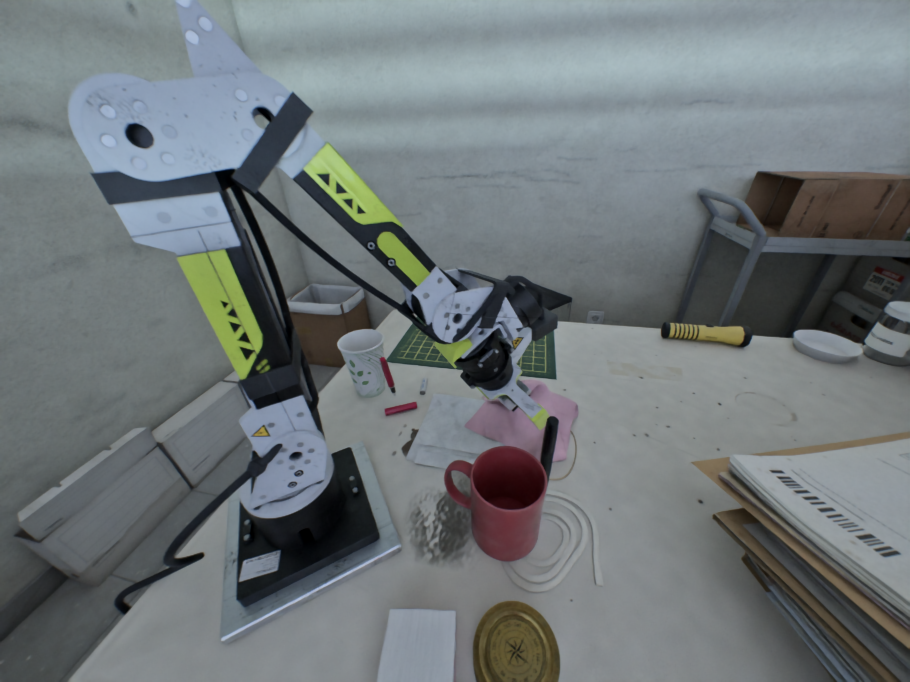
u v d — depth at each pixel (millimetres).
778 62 1135
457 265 1771
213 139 188
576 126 1351
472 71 1326
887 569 224
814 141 1223
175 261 1247
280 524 330
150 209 193
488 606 331
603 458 482
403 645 282
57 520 877
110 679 287
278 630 317
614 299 1694
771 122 1221
